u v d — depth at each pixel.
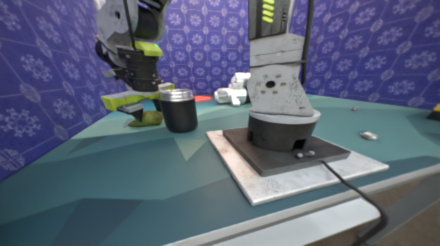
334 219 0.576
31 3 0.291
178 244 0.116
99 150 0.262
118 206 0.146
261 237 0.521
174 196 0.156
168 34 0.756
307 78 0.815
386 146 0.242
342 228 0.542
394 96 0.509
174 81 0.887
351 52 0.601
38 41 0.289
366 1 0.529
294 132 0.178
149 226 0.126
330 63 0.685
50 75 0.301
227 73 0.947
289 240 0.509
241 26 0.825
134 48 0.230
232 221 0.128
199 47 0.825
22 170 0.211
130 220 0.132
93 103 0.439
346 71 0.631
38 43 0.288
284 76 0.158
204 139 0.292
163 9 0.229
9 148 0.203
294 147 0.210
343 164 0.187
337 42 0.641
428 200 0.446
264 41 0.153
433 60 0.421
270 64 0.159
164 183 0.176
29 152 0.229
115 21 0.214
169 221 0.129
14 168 0.204
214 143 0.256
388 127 0.321
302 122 0.170
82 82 0.406
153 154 0.242
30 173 0.203
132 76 0.273
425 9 0.417
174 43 0.784
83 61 0.433
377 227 0.127
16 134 0.216
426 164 0.194
